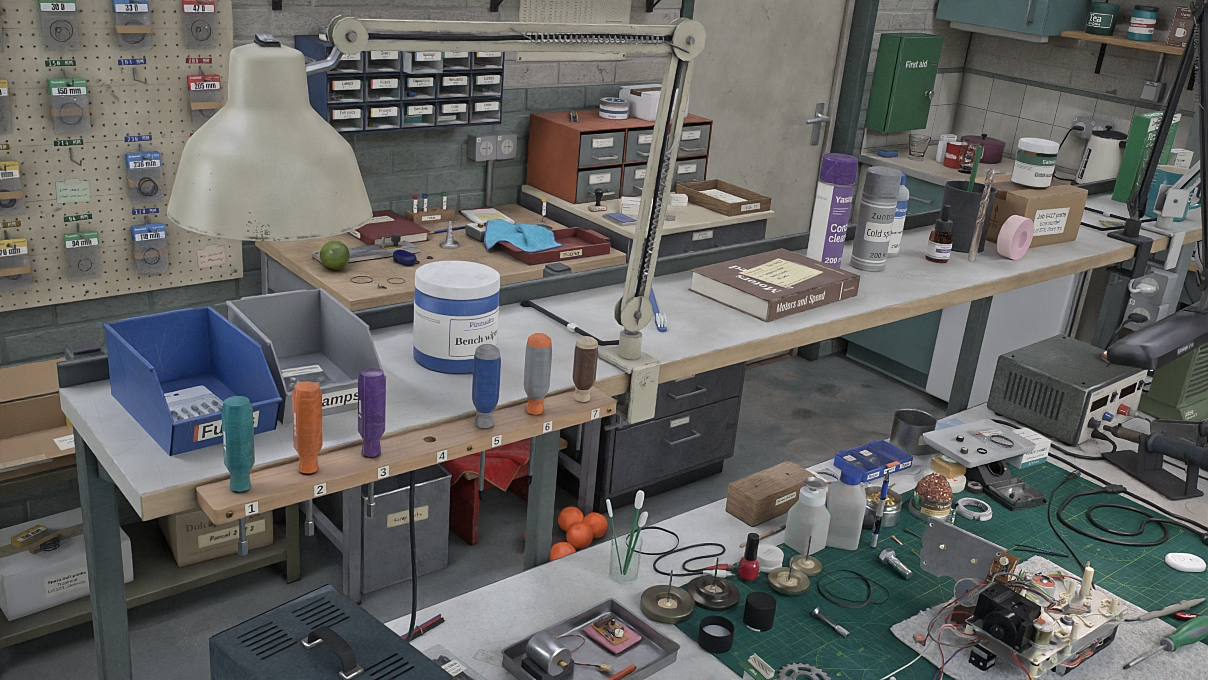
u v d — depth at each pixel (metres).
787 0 3.992
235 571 2.828
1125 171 2.225
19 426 2.565
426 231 2.955
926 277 1.670
